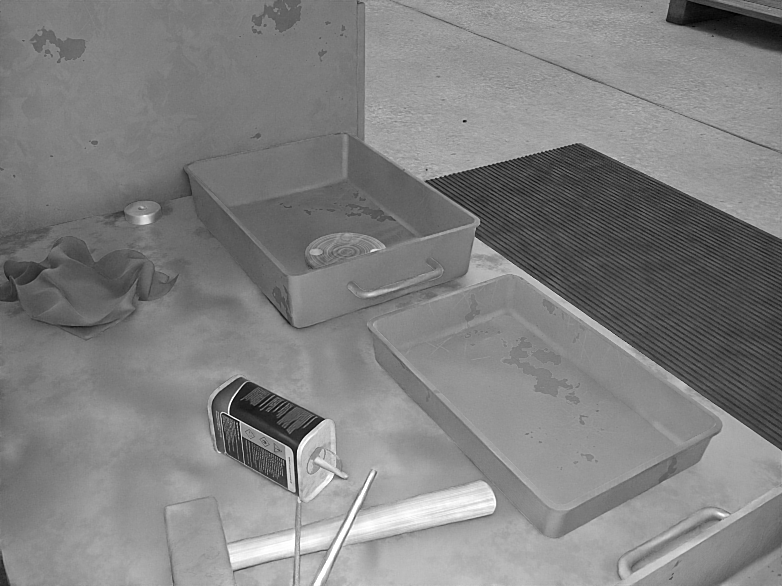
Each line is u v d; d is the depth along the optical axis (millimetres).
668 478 712
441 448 745
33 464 716
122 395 799
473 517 667
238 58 1133
